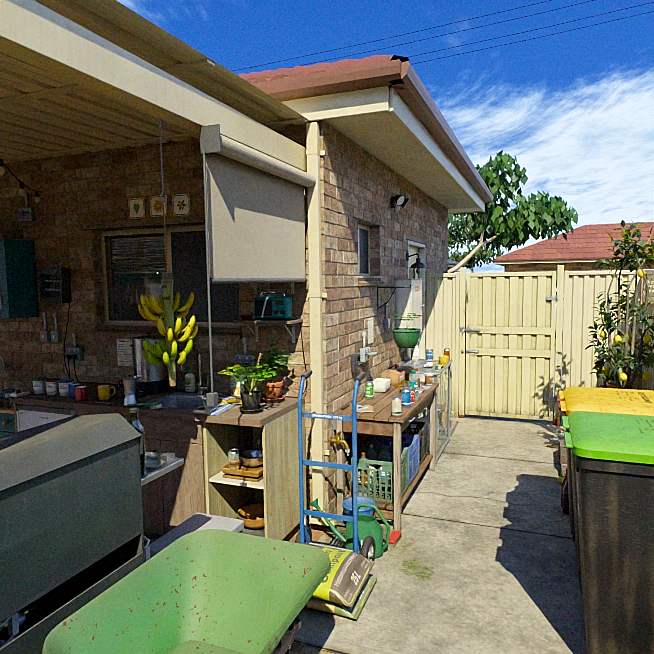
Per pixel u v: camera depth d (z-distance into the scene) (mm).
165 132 3622
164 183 3944
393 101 3243
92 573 2399
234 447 3605
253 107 3120
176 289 4107
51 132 3559
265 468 3166
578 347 6100
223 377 3912
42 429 2109
